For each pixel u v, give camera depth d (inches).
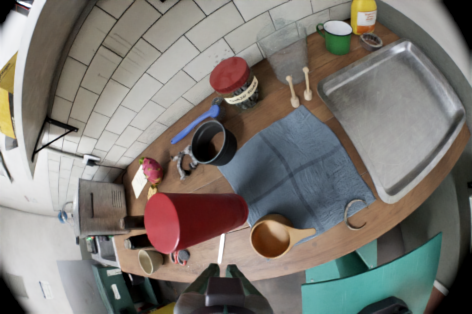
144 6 7.55
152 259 15.51
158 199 6.47
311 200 11.21
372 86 9.84
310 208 11.08
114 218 21.19
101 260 32.05
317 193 11.10
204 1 9.07
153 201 6.66
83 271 37.89
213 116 17.21
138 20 8.45
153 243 6.07
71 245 40.80
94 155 20.87
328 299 8.90
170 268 16.59
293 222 11.45
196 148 16.48
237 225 10.16
